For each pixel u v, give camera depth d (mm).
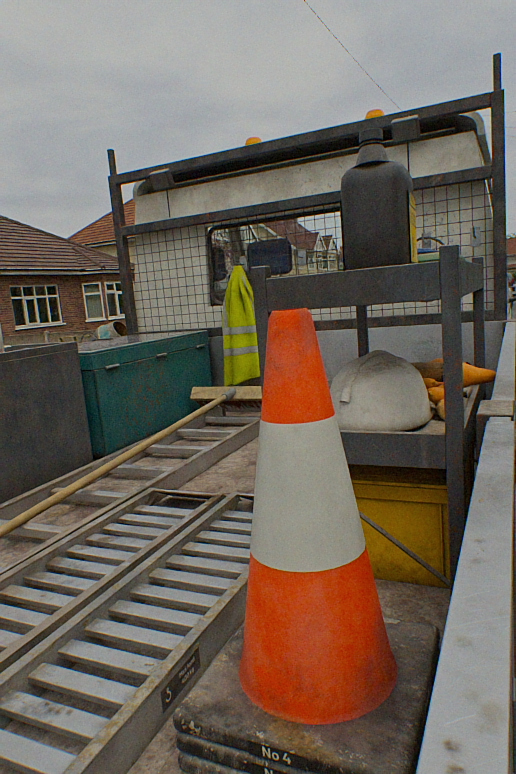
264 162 3081
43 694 898
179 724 675
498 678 277
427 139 2558
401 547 1063
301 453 643
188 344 2763
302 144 2588
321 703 644
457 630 318
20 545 1493
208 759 666
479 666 287
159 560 1197
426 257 1312
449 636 313
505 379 1063
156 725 792
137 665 871
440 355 2495
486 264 2371
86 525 1406
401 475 1128
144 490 1665
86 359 2148
